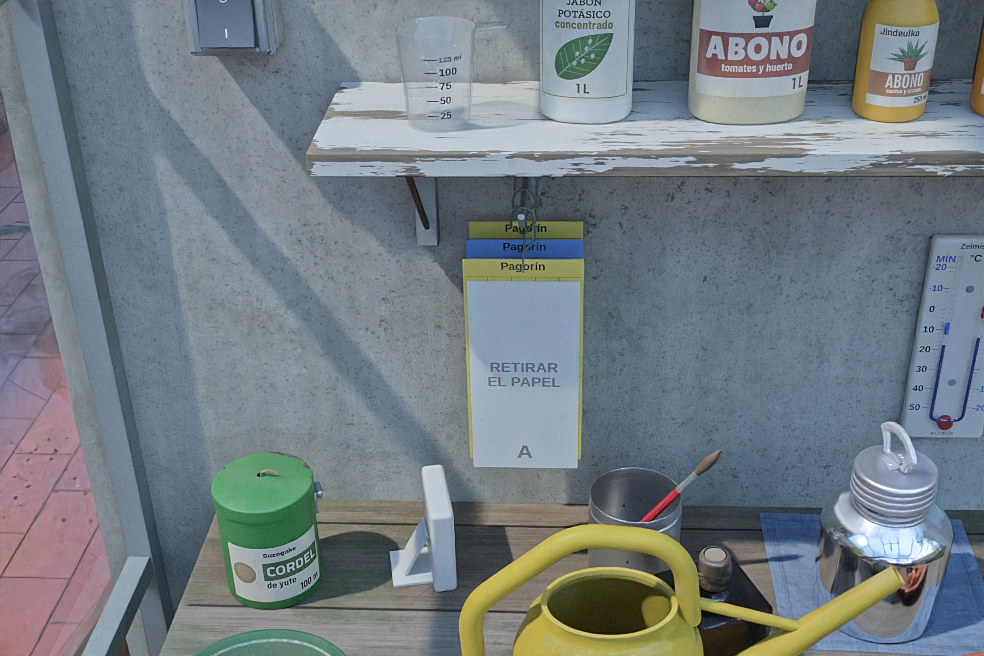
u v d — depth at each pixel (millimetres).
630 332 1171
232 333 1198
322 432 1250
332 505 1282
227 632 1123
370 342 1194
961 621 1112
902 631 1081
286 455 1159
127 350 1215
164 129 1095
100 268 1159
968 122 942
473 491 1277
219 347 1207
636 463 1246
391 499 1288
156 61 1065
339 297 1171
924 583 1058
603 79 936
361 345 1196
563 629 910
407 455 1259
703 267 1135
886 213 1098
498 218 1120
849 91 1010
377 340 1192
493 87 1039
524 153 911
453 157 915
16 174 4376
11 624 2383
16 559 2550
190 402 1242
